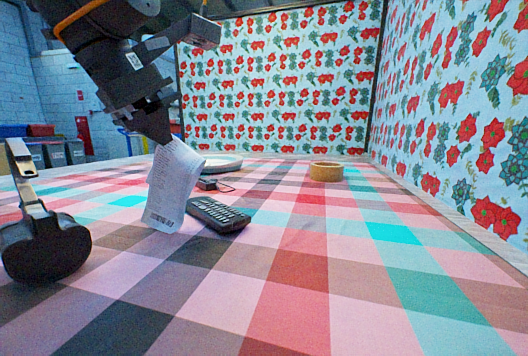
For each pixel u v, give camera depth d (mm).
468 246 292
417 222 366
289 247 288
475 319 180
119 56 223
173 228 336
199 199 414
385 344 159
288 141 1399
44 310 187
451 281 225
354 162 1010
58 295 204
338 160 1079
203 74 1446
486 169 354
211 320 178
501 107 334
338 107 1265
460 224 362
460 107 434
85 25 202
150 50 249
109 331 168
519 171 295
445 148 475
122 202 458
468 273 237
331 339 163
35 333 166
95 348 155
